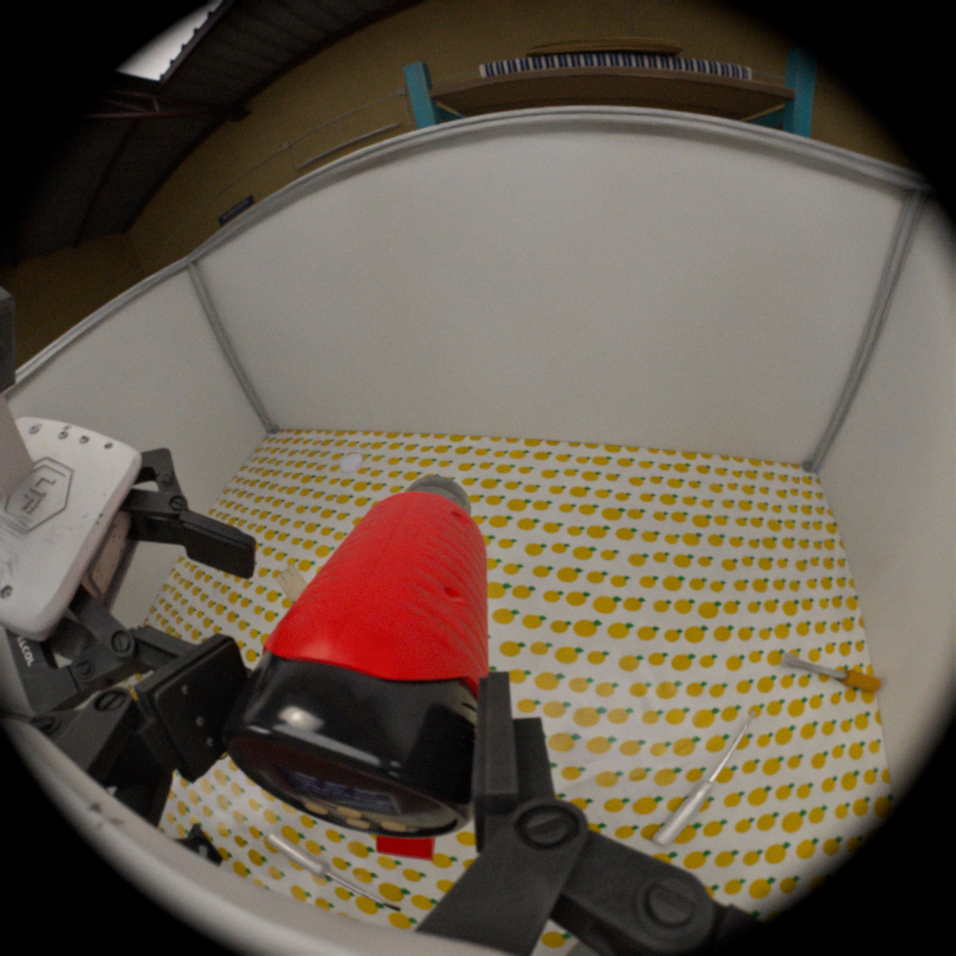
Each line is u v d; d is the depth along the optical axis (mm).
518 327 509
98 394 369
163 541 120
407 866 196
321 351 642
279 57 1109
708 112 341
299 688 57
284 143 1976
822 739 178
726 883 109
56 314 1993
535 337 513
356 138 1968
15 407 198
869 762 122
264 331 633
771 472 497
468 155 322
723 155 213
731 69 201
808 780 152
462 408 660
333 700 56
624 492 541
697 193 270
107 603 83
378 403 709
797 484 461
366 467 694
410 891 169
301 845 205
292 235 453
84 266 2184
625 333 462
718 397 476
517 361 554
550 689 354
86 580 69
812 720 202
